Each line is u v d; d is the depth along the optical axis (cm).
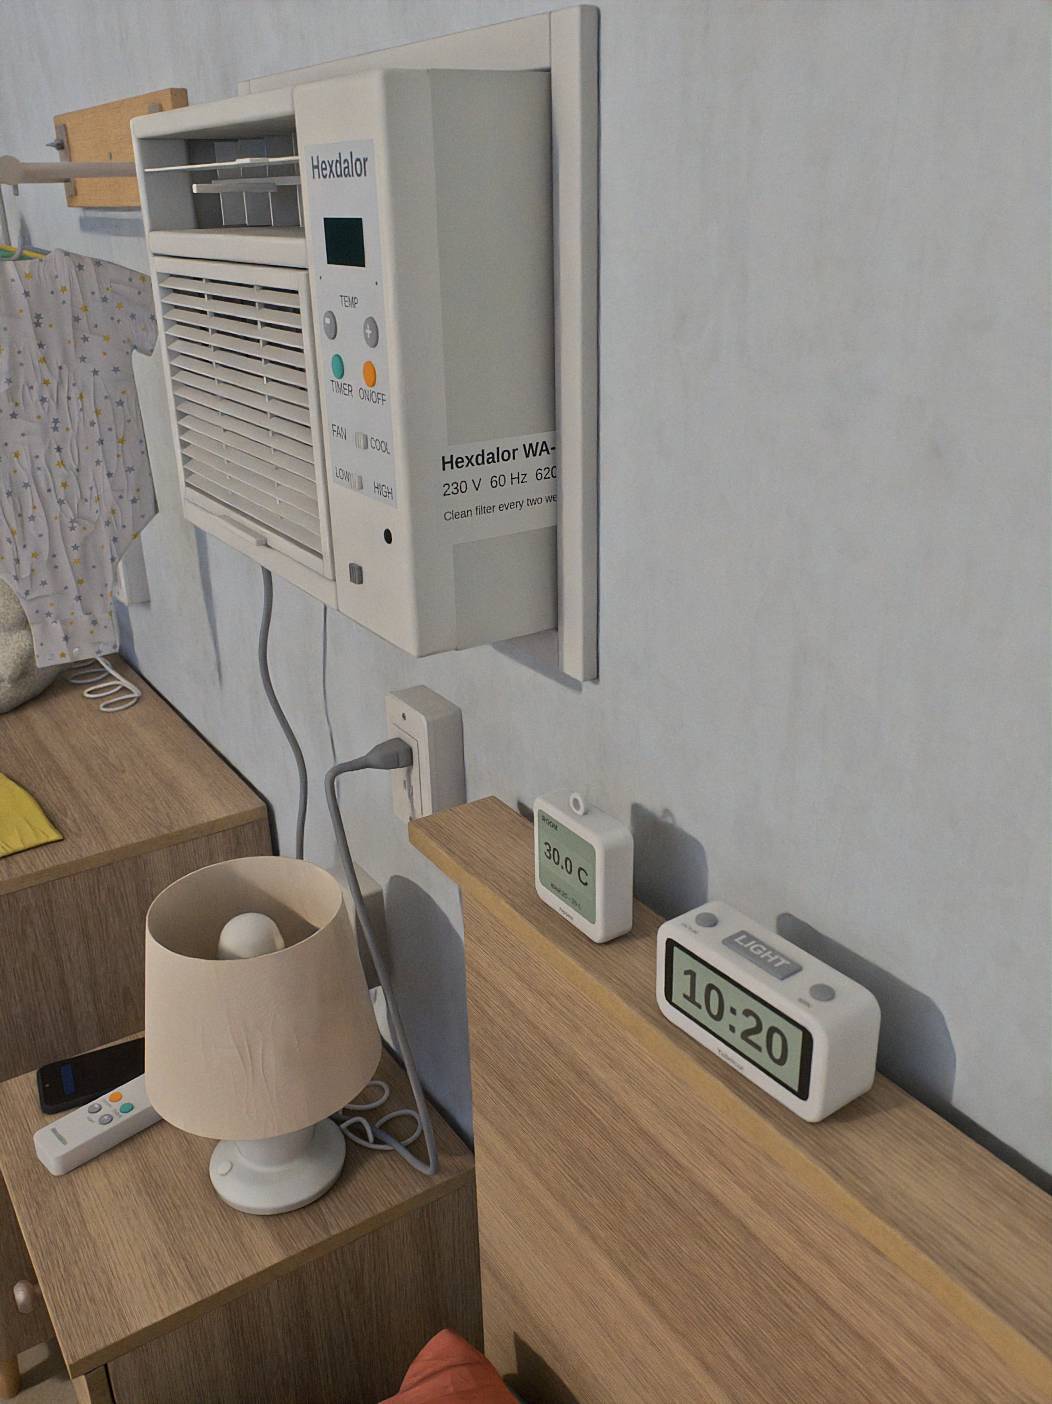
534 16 67.6
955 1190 55.2
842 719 61.8
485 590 76.4
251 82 100.9
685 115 61.4
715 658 69.3
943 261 50.7
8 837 138.8
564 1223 90.9
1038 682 51.5
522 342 72.2
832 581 60.2
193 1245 106.2
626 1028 68.6
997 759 54.2
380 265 67.0
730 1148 69.6
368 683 113.2
